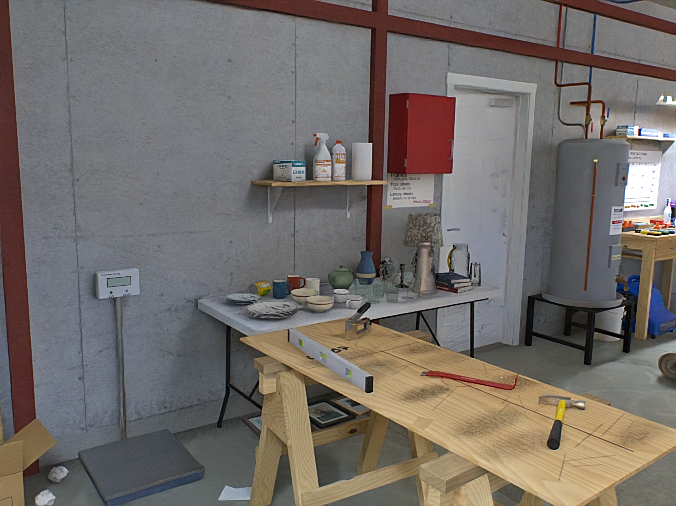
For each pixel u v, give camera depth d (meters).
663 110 5.864
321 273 3.760
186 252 3.225
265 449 2.492
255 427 3.372
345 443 3.248
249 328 2.779
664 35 5.687
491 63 4.380
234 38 3.215
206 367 3.389
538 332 5.178
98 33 2.822
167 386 3.269
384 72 3.764
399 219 4.074
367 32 3.708
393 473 2.418
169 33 3.013
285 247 3.581
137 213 3.045
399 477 2.438
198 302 3.258
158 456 2.936
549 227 5.062
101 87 2.863
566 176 4.609
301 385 2.308
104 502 2.624
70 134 2.812
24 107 2.687
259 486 2.582
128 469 2.812
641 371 4.436
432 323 4.402
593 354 4.802
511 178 4.849
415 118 3.786
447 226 4.496
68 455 3.013
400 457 3.108
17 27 2.629
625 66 5.293
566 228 4.640
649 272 5.127
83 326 2.968
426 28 3.912
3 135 2.611
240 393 3.226
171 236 3.165
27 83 2.681
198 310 3.313
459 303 3.583
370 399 1.908
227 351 3.318
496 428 1.720
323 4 3.443
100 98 2.867
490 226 4.777
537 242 4.994
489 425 1.739
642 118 5.664
